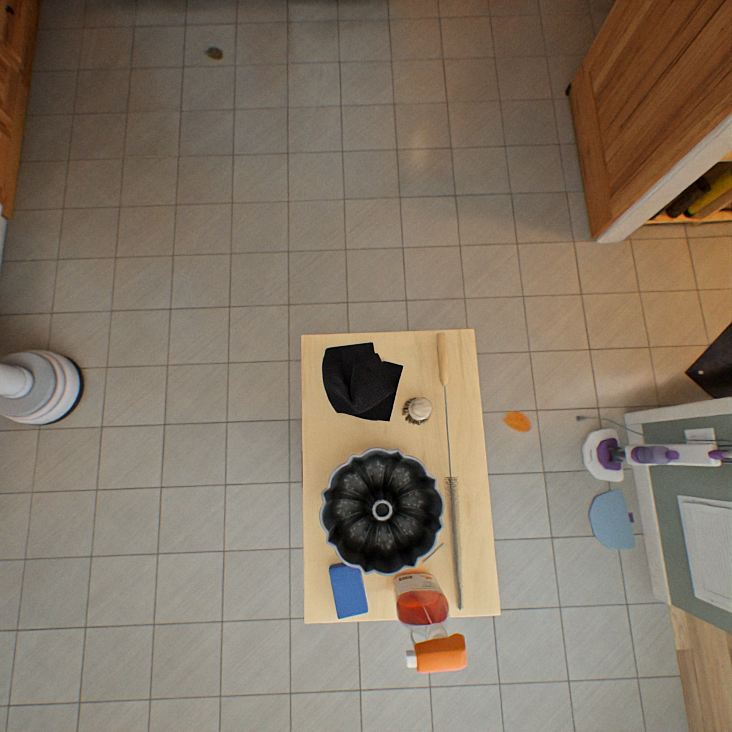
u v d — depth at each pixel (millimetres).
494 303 1774
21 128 1918
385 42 2030
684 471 1387
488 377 1713
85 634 1528
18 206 1858
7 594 1552
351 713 1479
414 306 1771
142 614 1540
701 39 1217
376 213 1854
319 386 785
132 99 1966
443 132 1934
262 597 1552
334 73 1995
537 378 1712
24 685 1494
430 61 2009
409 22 2053
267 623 1535
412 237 1832
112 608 1543
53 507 1612
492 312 1766
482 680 1500
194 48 2022
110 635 1526
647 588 1559
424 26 2049
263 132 1932
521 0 2080
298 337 1744
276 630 1531
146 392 1699
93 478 1633
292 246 1823
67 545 1585
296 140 1924
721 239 1833
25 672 1502
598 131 1734
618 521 1597
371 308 1769
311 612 710
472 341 802
